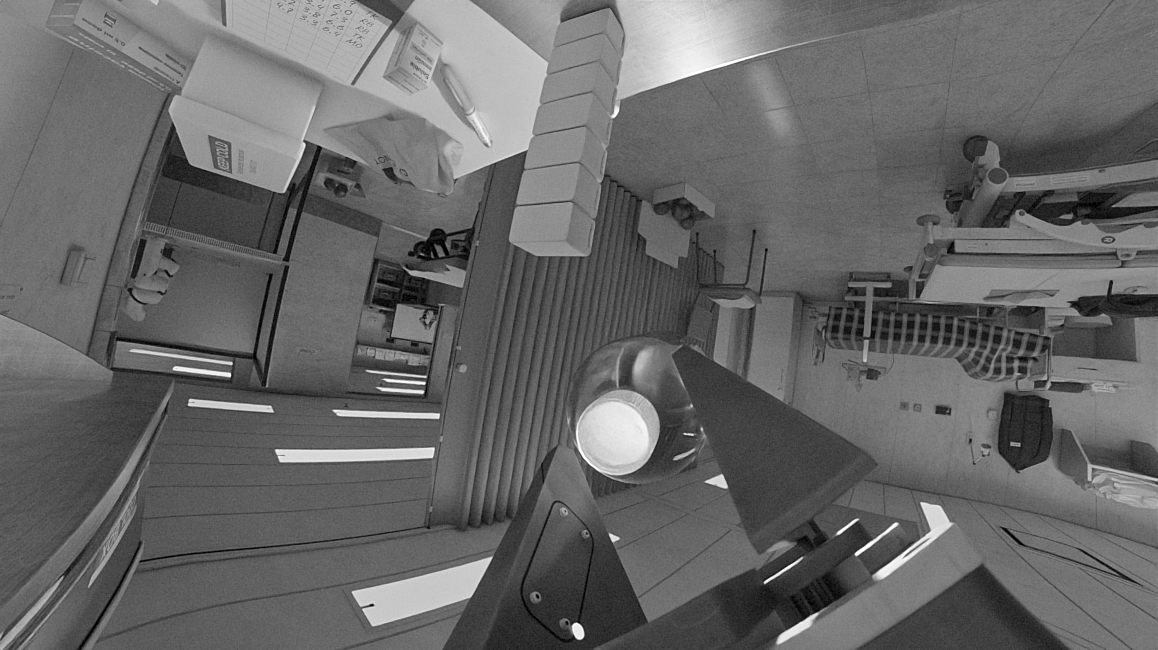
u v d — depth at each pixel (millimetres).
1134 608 1364
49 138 460
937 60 932
